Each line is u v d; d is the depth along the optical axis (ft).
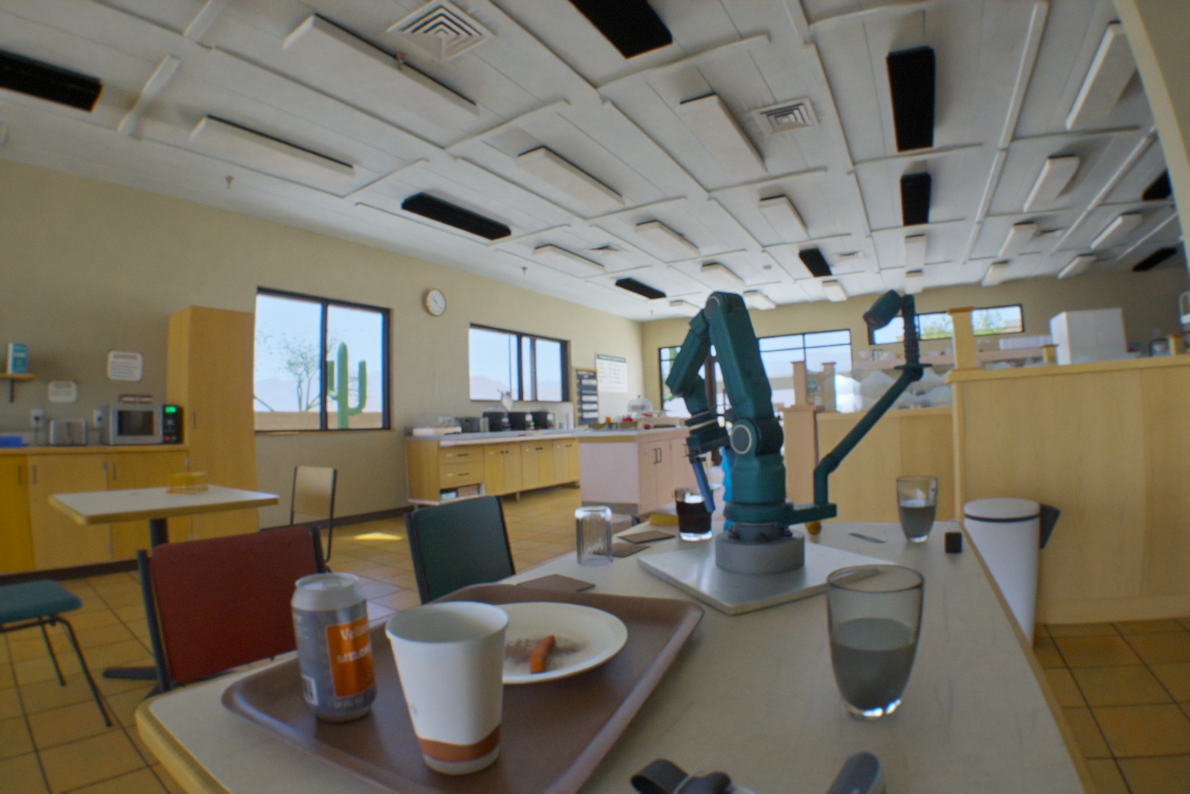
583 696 1.548
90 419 10.619
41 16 5.275
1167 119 5.199
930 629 1.806
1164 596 5.502
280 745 1.174
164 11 6.220
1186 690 3.782
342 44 7.695
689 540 3.736
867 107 10.864
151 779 3.527
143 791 3.329
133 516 4.606
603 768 1.179
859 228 19.095
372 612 8.985
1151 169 11.937
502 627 1.203
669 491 18.136
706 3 7.845
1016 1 6.866
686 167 14.212
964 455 7.170
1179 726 3.306
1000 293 27.065
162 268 12.454
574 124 11.766
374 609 9.153
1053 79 8.817
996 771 0.939
